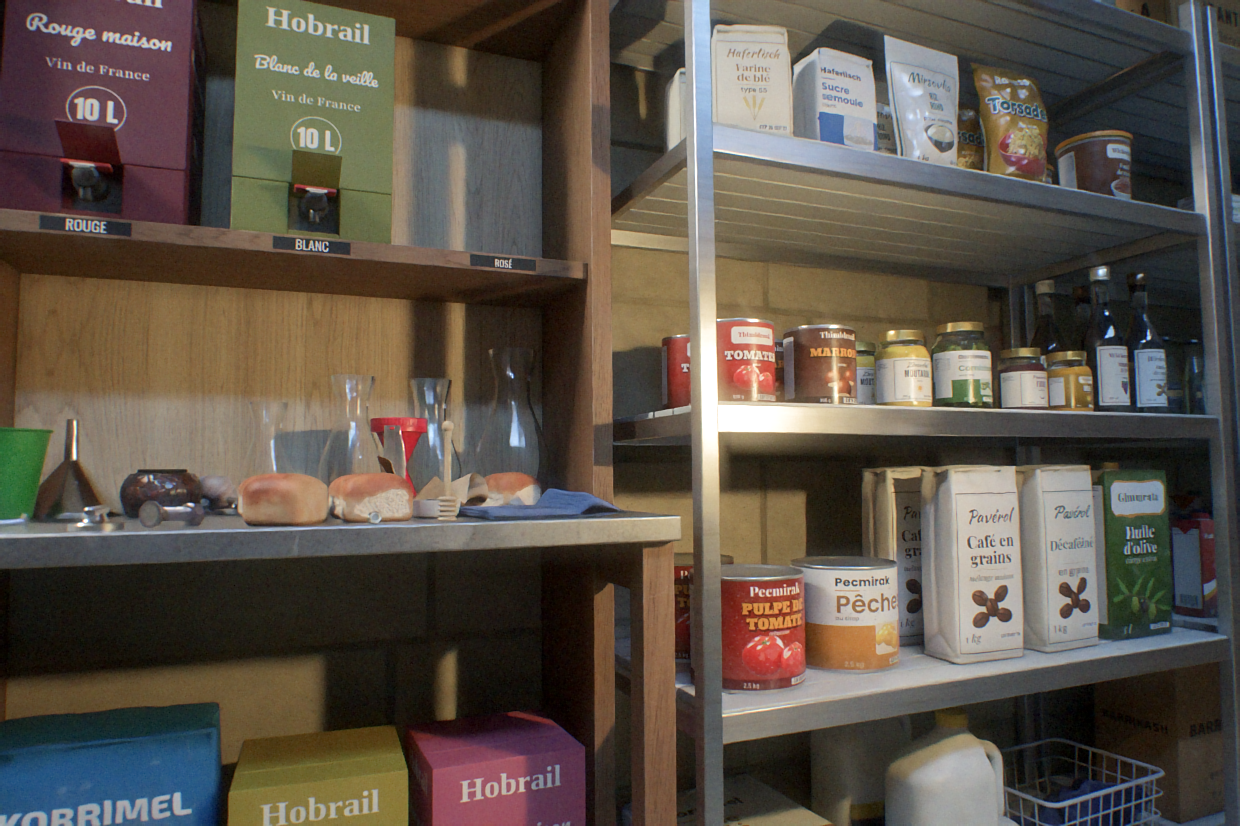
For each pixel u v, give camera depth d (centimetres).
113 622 109.9
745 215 132.5
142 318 112.6
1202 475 200.0
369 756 99.3
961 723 119.6
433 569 127.2
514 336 133.0
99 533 70.9
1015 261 162.6
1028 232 142.6
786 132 106.9
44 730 88.6
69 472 97.1
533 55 135.7
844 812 130.3
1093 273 136.2
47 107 92.3
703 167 97.9
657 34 137.5
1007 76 130.3
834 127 112.9
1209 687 151.7
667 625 93.2
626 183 144.2
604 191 114.7
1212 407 134.6
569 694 118.6
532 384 133.6
